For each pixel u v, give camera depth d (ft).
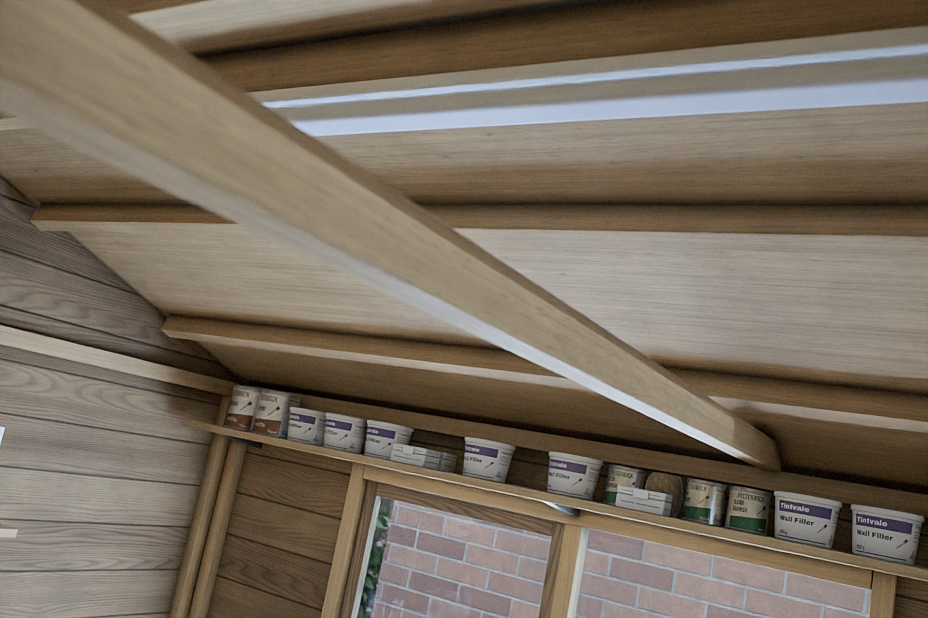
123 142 1.160
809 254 3.661
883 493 5.152
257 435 6.952
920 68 2.262
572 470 5.698
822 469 5.364
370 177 1.621
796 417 4.916
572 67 2.814
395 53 3.291
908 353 4.010
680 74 2.622
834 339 4.127
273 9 3.040
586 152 3.616
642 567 9.152
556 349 2.397
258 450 7.932
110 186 5.564
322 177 1.503
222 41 3.618
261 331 6.662
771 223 3.425
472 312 1.983
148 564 7.425
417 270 1.777
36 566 6.522
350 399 7.501
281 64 3.617
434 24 3.263
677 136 3.344
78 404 6.735
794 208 3.421
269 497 7.720
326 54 3.490
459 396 6.514
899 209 3.218
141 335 7.199
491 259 2.043
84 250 6.687
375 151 4.162
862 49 2.344
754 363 4.577
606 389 2.881
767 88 2.481
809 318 4.054
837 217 3.311
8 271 6.175
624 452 6.035
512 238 4.095
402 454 6.313
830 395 4.448
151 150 1.193
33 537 6.485
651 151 3.469
